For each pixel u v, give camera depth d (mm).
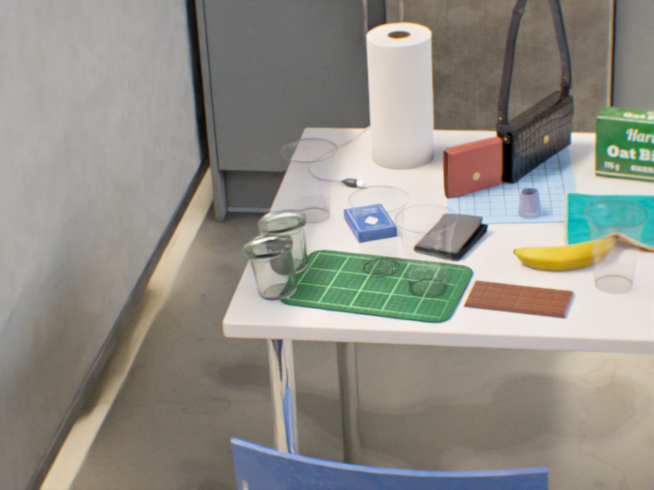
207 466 3430
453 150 2755
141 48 3789
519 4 2730
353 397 3260
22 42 3024
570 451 3415
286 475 2072
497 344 2415
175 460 3454
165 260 4243
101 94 3503
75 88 3331
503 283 2521
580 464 3373
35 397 3152
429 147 2924
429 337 2427
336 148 3002
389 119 2876
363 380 3693
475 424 3519
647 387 3613
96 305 3512
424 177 2884
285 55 4170
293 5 4104
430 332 2424
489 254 2623
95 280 3500
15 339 3035
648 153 2797
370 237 2677
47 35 3157
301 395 3651
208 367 3773
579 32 3978
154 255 3930
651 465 3358
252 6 4123
